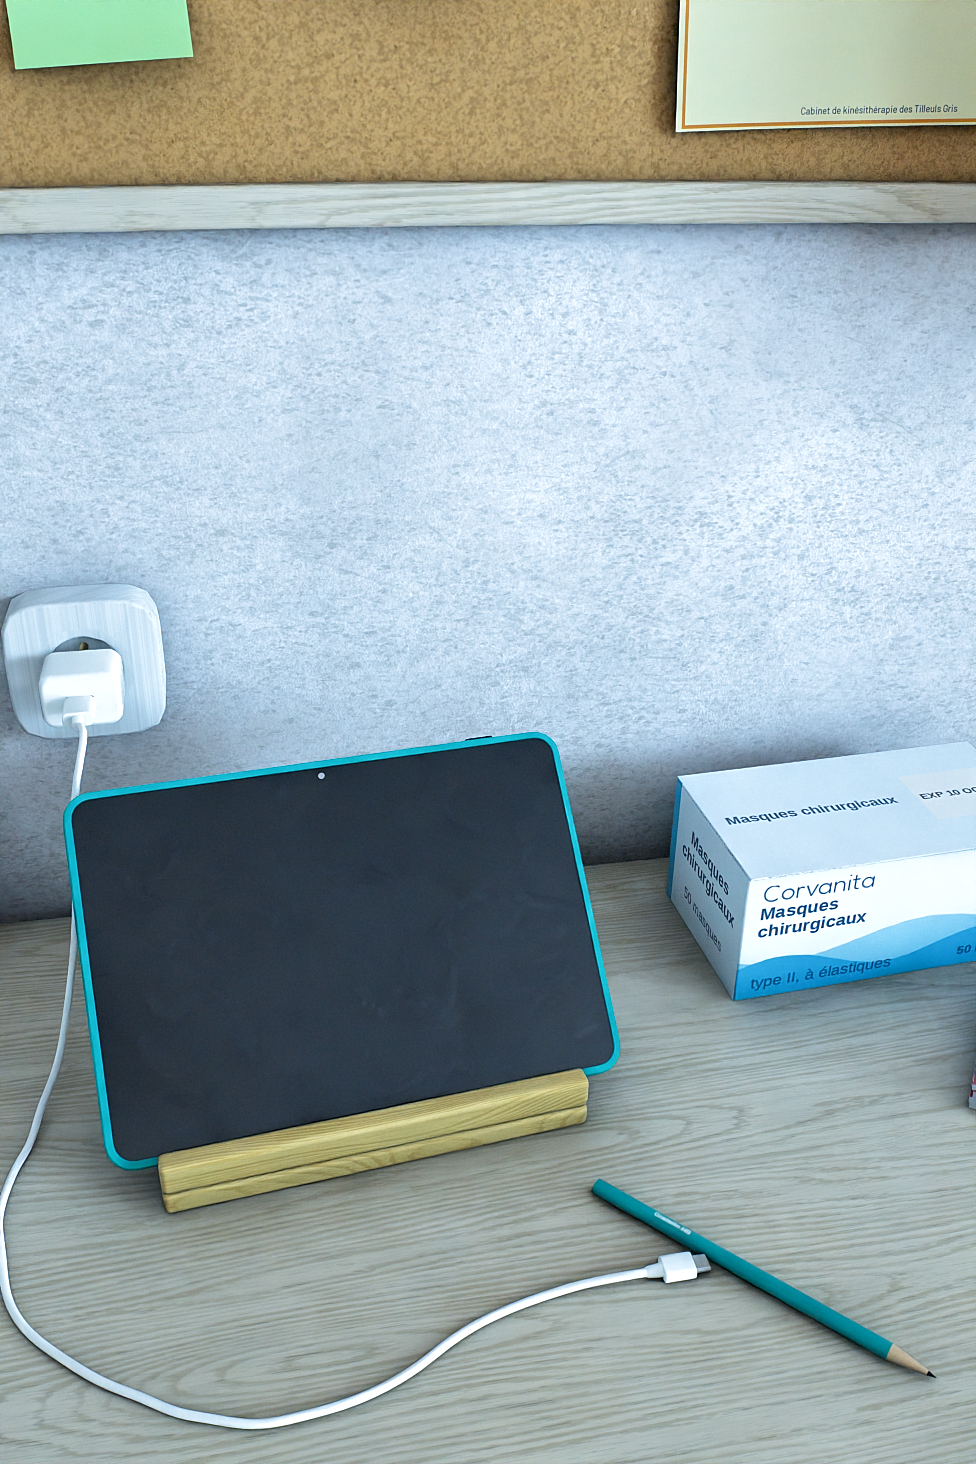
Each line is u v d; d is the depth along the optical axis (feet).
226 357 2.195
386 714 2.565
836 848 2.348
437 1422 1.674
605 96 2.088
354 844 2.147
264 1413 1.679
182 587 2.366
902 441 2.508
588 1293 1.848
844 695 2.754
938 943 2.458
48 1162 2.036
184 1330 1.783
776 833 2.387
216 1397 1.697
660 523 2.490
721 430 2.427
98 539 2.295
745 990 2.390
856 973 2.440
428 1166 2.046
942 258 2.355
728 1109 2.162
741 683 2.691
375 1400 1.699
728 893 2.365
